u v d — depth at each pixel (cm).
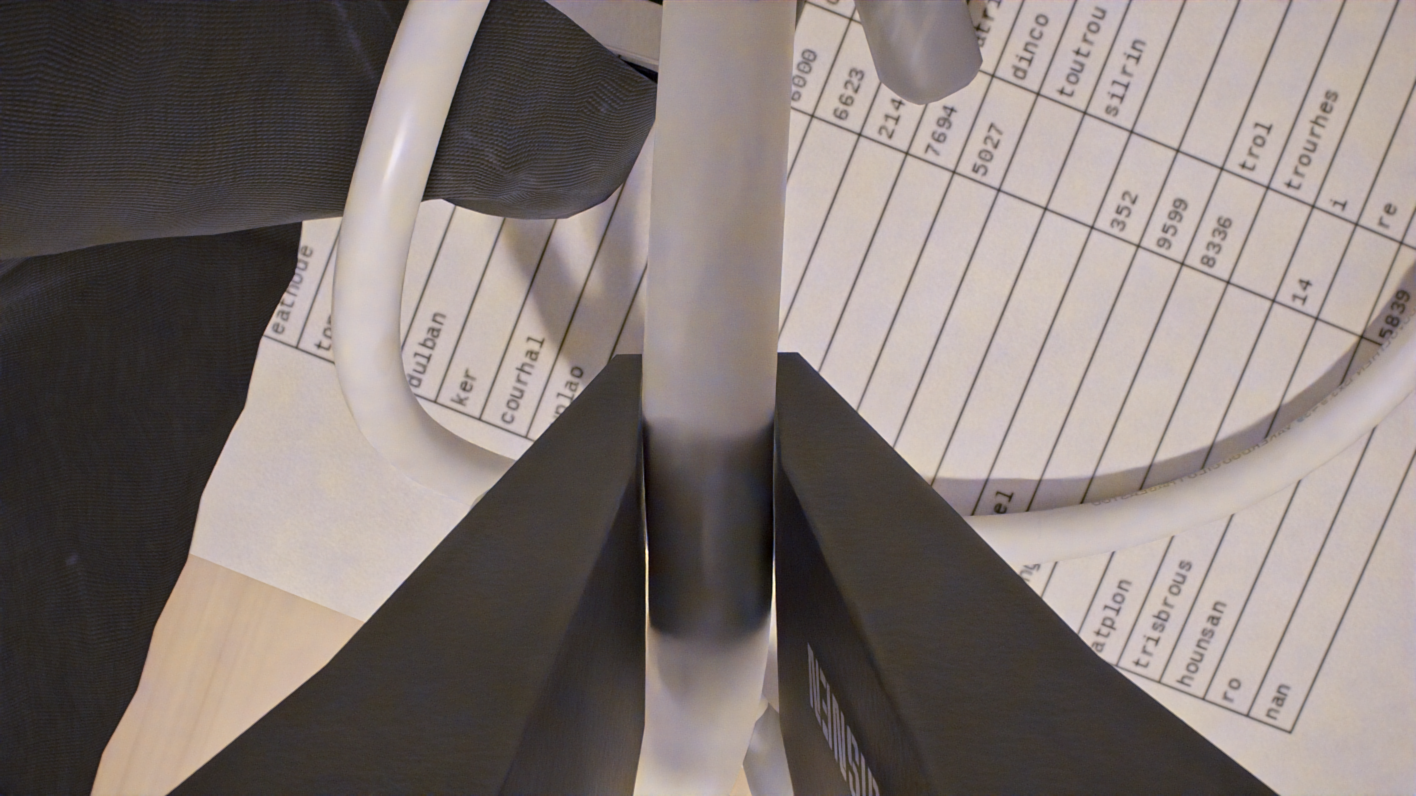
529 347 29.3
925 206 29.0
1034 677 9.0
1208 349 29.2
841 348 29.3
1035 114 28.8
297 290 29.3
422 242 29.2
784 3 11.4
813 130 28.9
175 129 19.4
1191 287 29.0
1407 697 29.8
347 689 9.0
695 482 11.5
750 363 11.3
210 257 29.0
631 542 11.1
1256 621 29.7
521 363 29.4
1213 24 28.5
